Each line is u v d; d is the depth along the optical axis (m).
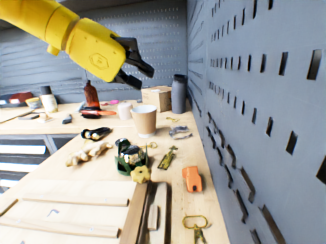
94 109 0.756
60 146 0.779
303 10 0.072
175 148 0.467
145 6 0.904
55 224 0.224
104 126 0.688
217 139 0.278
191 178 0.296
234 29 0.175
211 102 0.321
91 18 0.957
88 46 0.252
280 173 0.100
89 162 0.427
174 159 0.416
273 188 0.107
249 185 0.303
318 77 0.068
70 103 1.238
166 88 0.893
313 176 0.072
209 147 0.356
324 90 0.065
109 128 0.614
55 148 0.787
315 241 0.068
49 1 0.213
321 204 0.066
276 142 0.104
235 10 0.165
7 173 0.936
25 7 0.196
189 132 0.569
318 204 0.068
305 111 0.077
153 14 0.919
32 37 1.037
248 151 0.150
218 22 0.237
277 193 0.102
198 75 0.509
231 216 0.202
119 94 1.165
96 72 0.305
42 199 0.273
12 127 0.771
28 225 0.221
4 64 1.145
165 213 0.247
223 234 0.221
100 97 1.190
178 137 0.515
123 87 1.139
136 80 0.360
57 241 0.207
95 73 0.308
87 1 0.812
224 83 0.225
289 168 0.091
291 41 0.084
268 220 0.230
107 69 0.294
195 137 0.528
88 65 0.290
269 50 0.108
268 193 0.114
